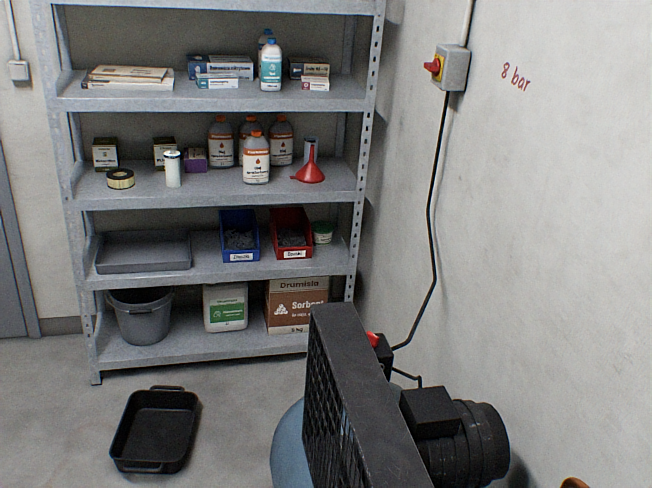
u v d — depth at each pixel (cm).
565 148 125.8
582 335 123.4
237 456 226.5
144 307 246.0
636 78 105.3
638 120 105.3
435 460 124.7
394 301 235.8
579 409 125.6
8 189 238.9
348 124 258.5
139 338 255.5
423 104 197.9
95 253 236.0
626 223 109.5
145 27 221.8
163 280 235.4
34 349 269.7
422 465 95.1
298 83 228.3
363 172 230.6
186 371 264.3
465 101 168.7
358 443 98.1
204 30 226.8
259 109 209.5
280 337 270.2
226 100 205.5
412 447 98.1
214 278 240.0
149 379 258.4
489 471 128.2
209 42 229.4
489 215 158.7
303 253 251.6
